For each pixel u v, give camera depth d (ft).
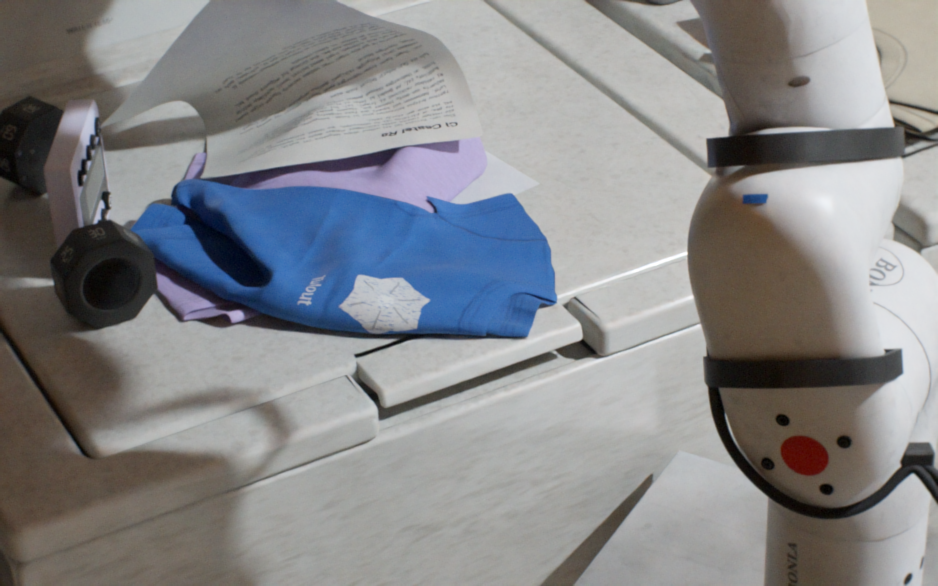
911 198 5.455
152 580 4.750
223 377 4.932
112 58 6.163
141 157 5.765
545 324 5.058
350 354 4.988
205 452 4.706
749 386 3.775
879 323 3.918
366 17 5.428
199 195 5.415
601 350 5.083
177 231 5.344
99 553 4.644
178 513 4.700
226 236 5.354
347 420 4.800
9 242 5.440
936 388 4.157
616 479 5.308
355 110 5.676
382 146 5.511
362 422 4.819
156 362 4.990
